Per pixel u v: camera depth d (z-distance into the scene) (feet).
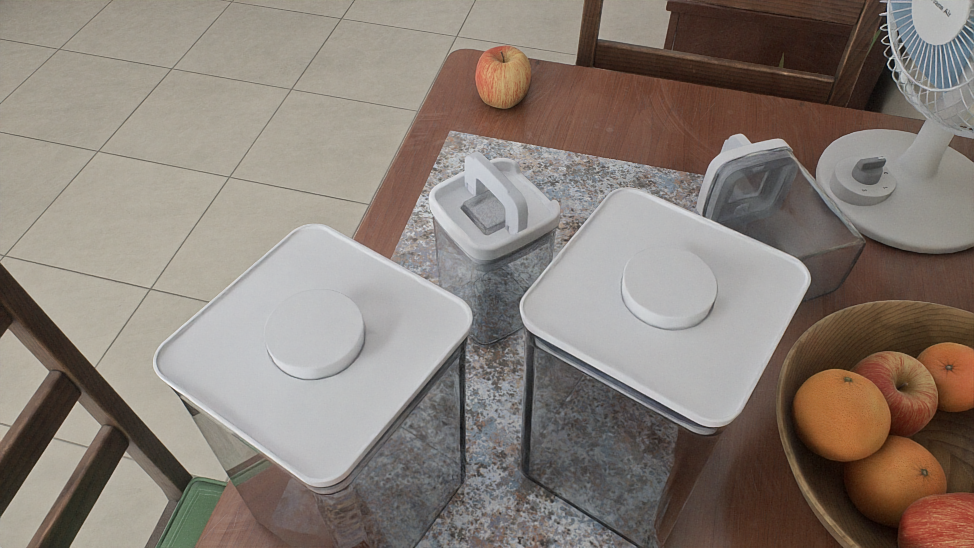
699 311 1.678
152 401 5.337
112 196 6.642
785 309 1.736
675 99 3.523
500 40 8.174
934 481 2.047
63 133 7.180
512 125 3.401
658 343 1.675
